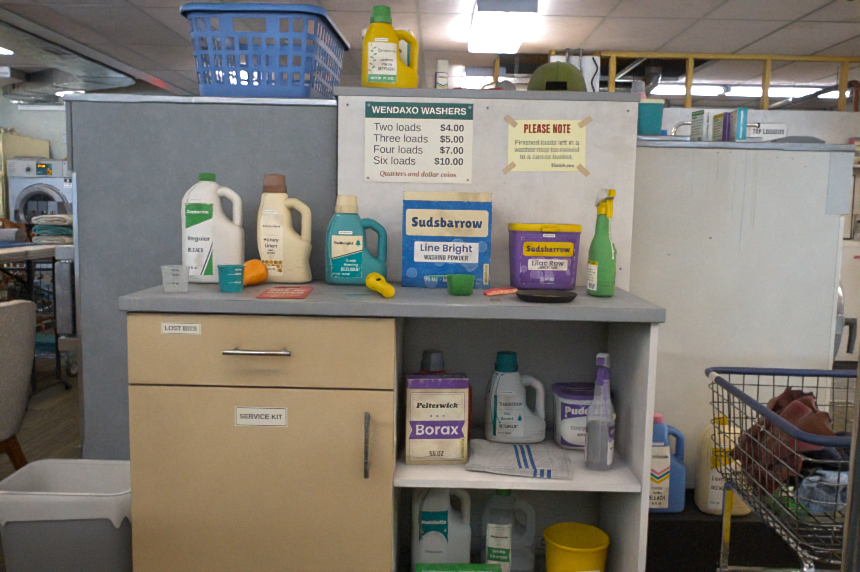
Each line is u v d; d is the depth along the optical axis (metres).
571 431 2.000
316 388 1.754
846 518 0.592
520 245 2.009
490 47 5.568
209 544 1.786
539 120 2.132
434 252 2.027
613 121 2.134
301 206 2.051
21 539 1.918
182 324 1.727
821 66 6.478
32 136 9.975
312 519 1.778
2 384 2.229
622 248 2.174
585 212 2.163
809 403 1.909
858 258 5.340
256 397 1.746
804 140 2.384
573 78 2.194
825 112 6.061
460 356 2.178
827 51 5.874
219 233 2.007
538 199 2.159
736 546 2.273
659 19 5.000
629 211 2.162
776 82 7.331
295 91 2.259
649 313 1.708
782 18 4.904
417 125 2.133
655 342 1.728
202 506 1.776
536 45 5.887
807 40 5.509
